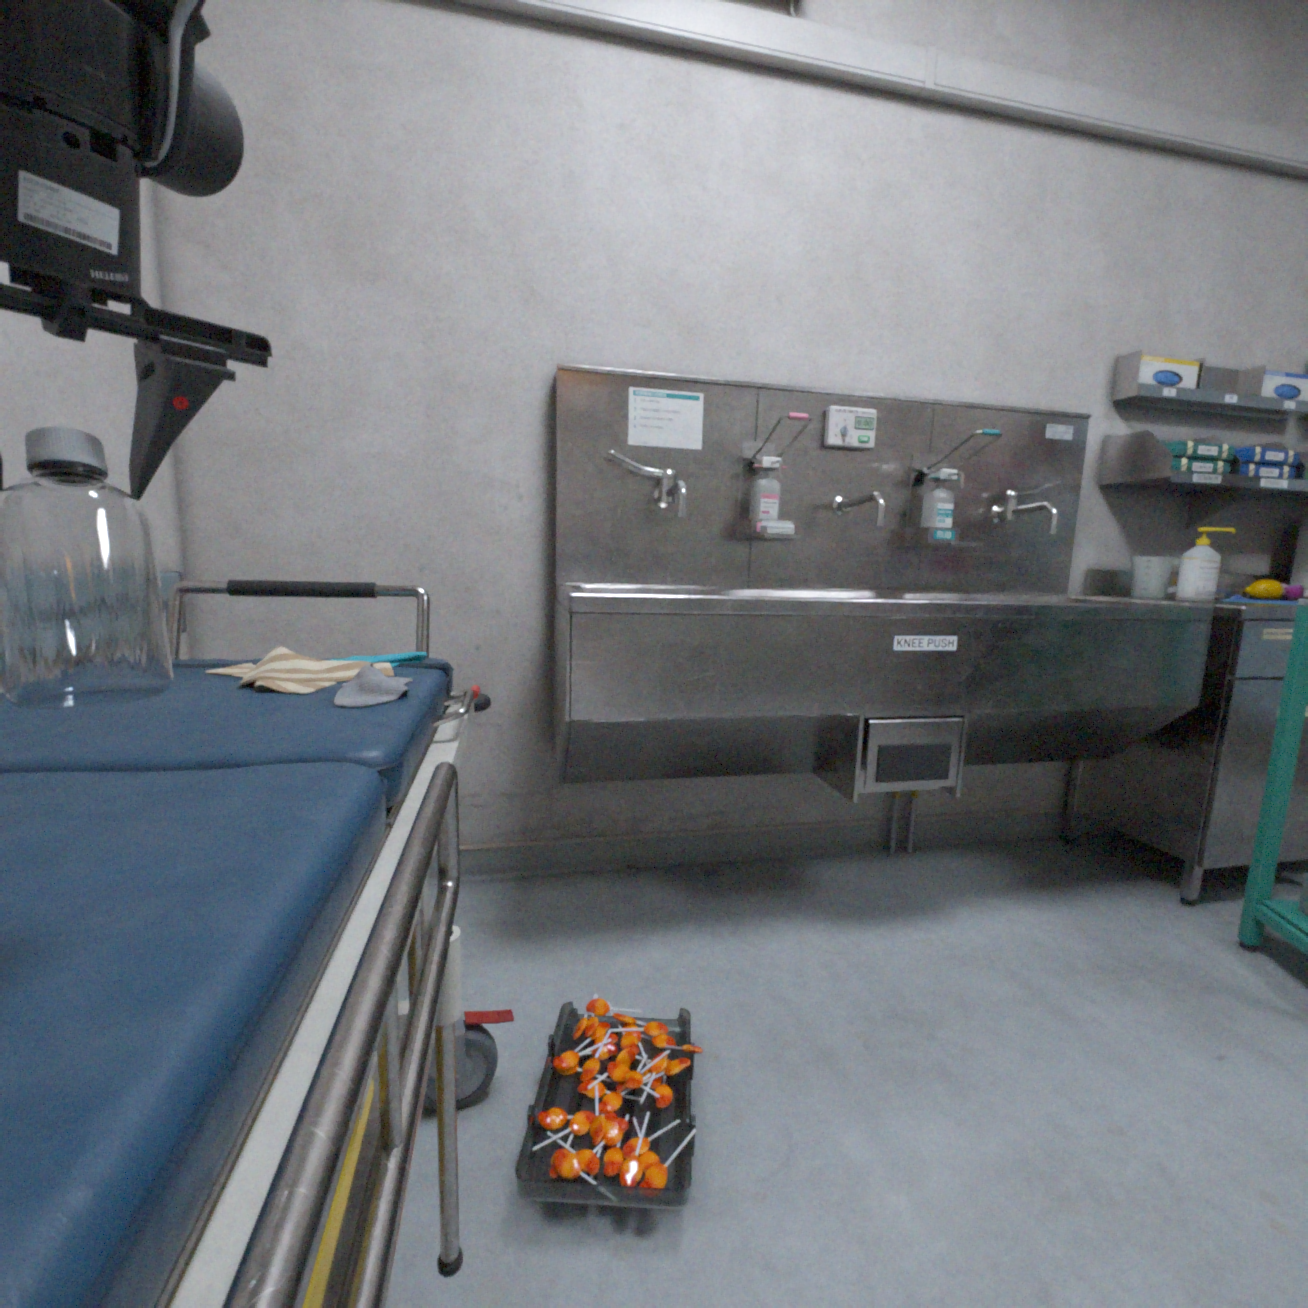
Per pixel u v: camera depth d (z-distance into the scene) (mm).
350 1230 746
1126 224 2080
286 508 1694
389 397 1704
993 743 1788
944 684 1567
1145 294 2134
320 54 1557
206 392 325
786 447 1735
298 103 1562
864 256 1915
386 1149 363
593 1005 1279
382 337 1679
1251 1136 1139
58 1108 230
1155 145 2048
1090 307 2099
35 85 249
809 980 1528
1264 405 2189
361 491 1725
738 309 1861
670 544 1845
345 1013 288
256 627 1723
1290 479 2053
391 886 400
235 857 419
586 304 1772
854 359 1958
